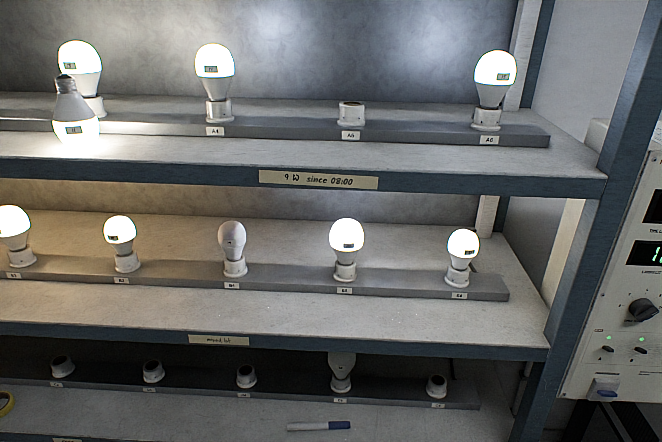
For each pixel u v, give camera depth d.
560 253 0.836
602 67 0.984
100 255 0.999
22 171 0.654
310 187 0.643
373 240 1.082
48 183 1.162
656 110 0.566
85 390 1.054
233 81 1.014
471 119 0.882
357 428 0.975
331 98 1.021
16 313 0.816
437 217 1.151
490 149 0.711
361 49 0.967
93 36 0.983
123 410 1.005
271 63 0.991
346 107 0.724
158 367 1.050
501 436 0.963
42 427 0.962
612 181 0.614
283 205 1.157
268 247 1.043
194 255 1.006
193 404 1.024
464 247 0.830
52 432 0.952
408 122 0.768
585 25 0.946
